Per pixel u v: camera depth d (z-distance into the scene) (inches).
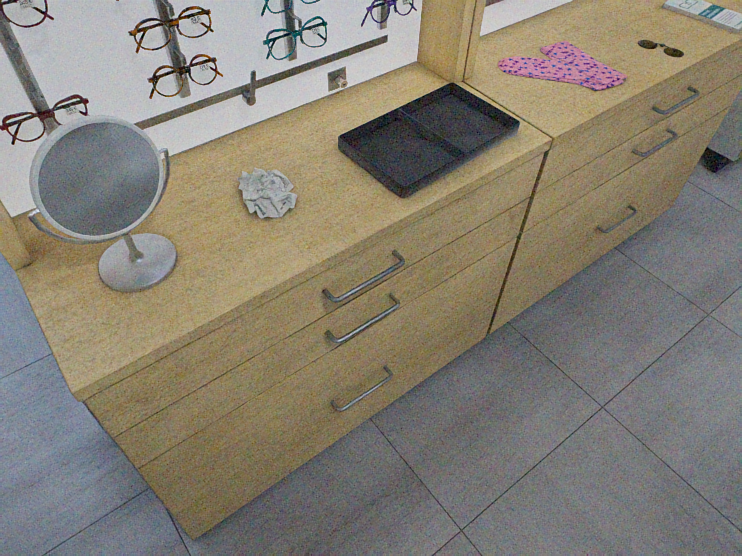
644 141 59.24
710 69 57.95
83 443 62.55
